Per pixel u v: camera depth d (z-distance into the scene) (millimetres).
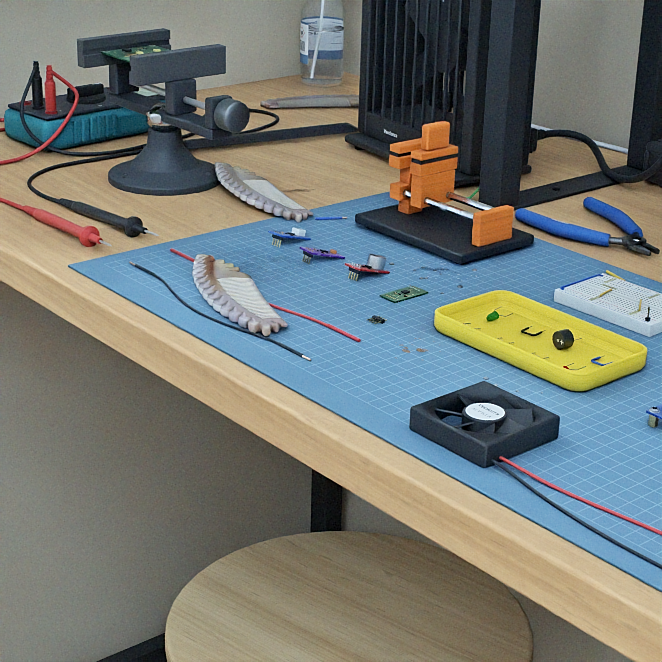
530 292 995
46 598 1646
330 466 796
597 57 1380
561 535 690
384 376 857
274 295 977
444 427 766
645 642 637
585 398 835
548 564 676
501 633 1218
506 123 1140
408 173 1104
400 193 1103
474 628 1224
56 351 1546
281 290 986
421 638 1208
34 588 1630
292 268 1027
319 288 991
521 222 1148
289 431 819
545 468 753
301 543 1347
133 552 1712
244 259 1042
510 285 1007
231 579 1286
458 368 871
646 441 785
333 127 1389
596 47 1378
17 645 1640
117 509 1674
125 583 1719
